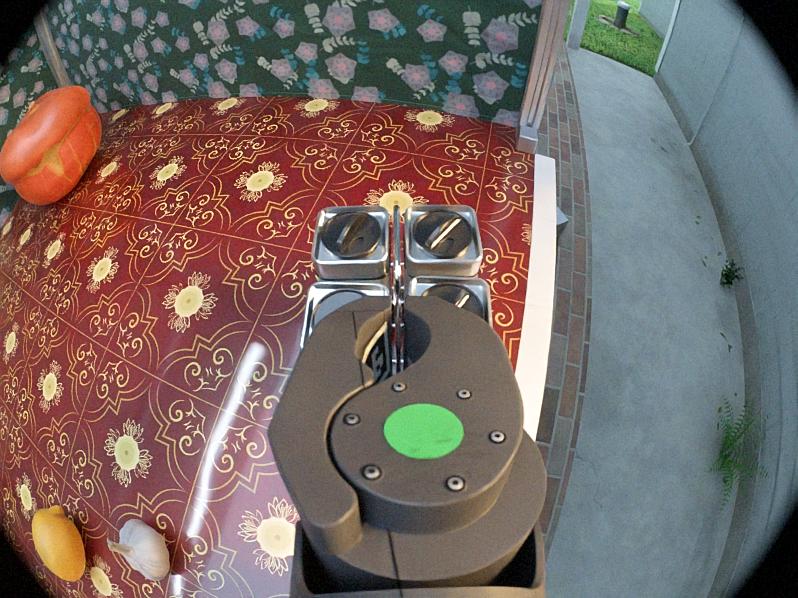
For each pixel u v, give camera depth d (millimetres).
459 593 51
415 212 256
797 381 693
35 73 399
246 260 385
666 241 1478
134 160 499
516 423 82
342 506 61
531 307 354
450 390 94
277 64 489
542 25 314
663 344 1225
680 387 1131
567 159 1734
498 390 93
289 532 255
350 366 104
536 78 383
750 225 1215
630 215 1551
